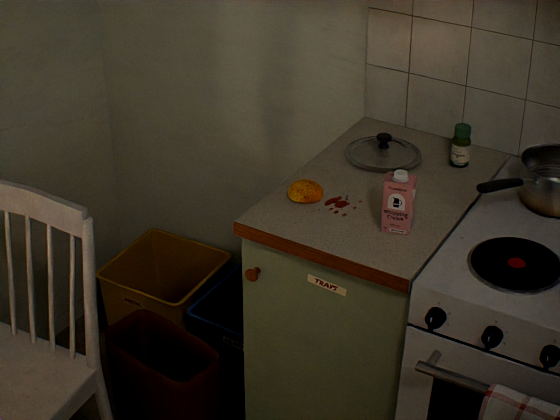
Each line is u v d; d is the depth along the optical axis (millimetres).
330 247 1689
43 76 2493
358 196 1860
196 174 2664
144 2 2501
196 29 2429
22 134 2479
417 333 1609
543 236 1691
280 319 1860
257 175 2520
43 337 2780
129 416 2358
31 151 2529
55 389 1961
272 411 2008
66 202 1912
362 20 2110
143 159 2776
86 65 2638
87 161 2756
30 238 2019
